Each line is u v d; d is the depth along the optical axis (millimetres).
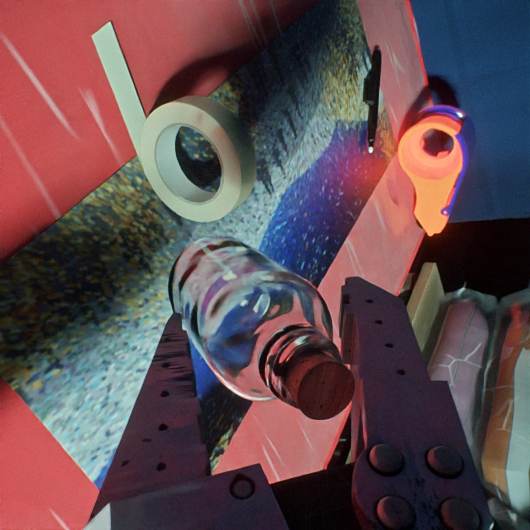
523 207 997
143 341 369
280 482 104
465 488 95
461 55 886
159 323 381
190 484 100
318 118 577
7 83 302
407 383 114
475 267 3269
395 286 737
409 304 757
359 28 667
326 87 594
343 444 2162
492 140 949
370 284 165
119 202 357
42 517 309
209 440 418
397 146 760
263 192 490
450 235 3138
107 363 344
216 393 427
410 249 787
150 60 388
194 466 110
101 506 104
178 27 413
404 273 765
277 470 494
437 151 899
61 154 326
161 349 142
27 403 301
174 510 96
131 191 365
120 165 362
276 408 497
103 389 341
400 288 744
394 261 736
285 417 508
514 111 905
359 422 118
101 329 341
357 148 651
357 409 124
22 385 299
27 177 308
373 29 707
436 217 777
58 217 323
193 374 135
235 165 335
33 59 315
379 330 144
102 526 96
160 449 114
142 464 111
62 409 318
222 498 97
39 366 307
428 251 3068
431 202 766
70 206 330
